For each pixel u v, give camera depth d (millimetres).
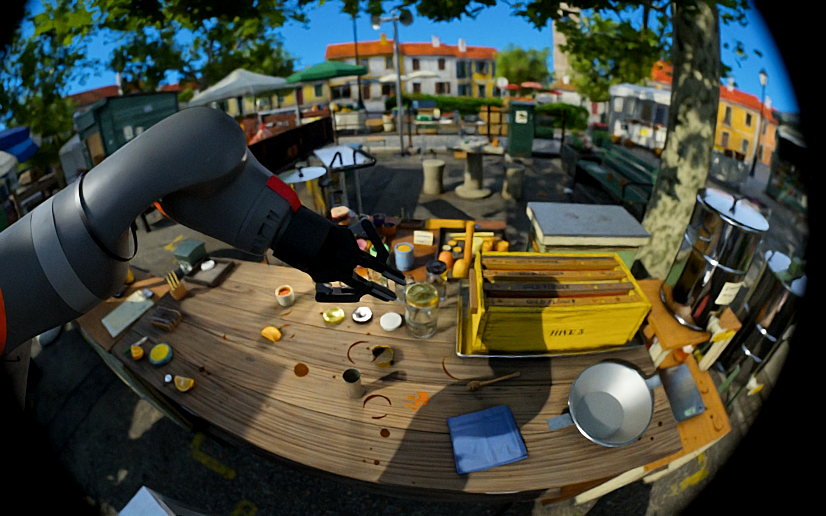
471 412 543
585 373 514
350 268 357
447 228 1454
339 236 346
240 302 935
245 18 1459
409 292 753
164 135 208
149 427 976
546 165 5015
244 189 279
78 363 1189
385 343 766
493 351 691
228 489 784
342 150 2821
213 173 236
